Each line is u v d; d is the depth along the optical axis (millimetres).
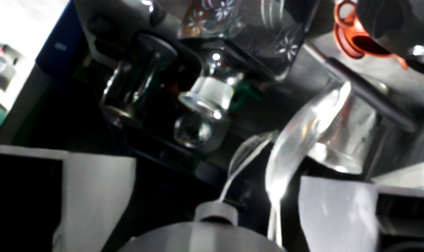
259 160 1911
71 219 174
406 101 968
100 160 191
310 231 215
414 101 954
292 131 368
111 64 1679
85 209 184
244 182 2453
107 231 209
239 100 1229
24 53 6832
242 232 135
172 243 129
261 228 2266
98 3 1246
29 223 162
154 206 4212
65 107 4179
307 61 992
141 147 2984
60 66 3995
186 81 1345
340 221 187
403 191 160
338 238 187
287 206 1828
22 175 161
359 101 927
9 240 158
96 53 1638
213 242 128
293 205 1760
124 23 1293
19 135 4134
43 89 4298
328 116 356
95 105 4306
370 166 1231
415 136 957
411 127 811
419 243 149
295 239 1607
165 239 132
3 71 6803
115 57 1454
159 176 3150
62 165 160
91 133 4269
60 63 3999
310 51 827
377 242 154
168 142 2356
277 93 1282
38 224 162
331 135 919
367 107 929
